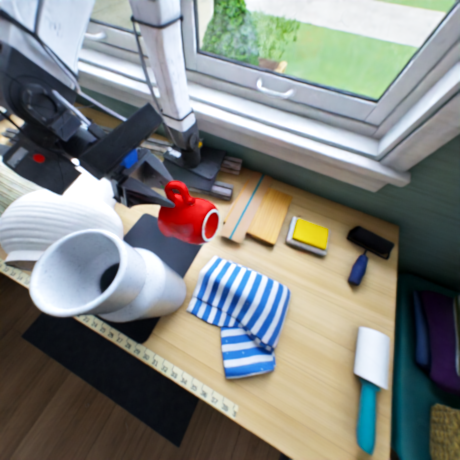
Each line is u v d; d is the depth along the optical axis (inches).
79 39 7.86
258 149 21.12
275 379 14.74
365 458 13.03
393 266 19.49
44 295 6.07
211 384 14.42
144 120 8.61
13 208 11.77
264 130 18.24
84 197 13.90
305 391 14.50
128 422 38.17
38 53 6.91
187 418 38.64
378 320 17.05
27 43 6.58
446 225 19.31
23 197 12.32
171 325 16.11
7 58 6.43
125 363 42.31
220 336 15.90
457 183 15.71
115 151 7.74
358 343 15.48
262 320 15.08
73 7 7.26
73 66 8.02
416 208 19.17
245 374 14.35
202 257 19.02
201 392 14.17
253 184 22.59
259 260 19.14
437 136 13.36
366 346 14.75
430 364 20.08
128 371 41.69
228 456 36.64
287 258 19.38
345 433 13.54
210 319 16.25
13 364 41.62
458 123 12.33
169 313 15.23
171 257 18.76
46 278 6.47
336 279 18.60
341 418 13.90
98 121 28.05
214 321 16.17
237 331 15.79
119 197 12.24
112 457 35.93
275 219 20.49
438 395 19.95
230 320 16.05
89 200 13.98
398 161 15.89
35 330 44.50
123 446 36.63
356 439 12.85
